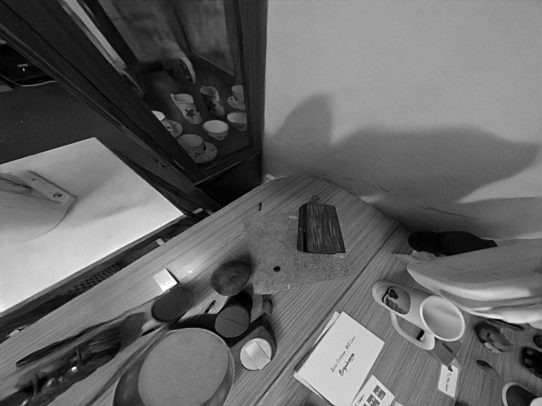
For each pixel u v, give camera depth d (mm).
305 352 238
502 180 200
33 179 254
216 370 213
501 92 147
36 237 225
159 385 200
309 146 373
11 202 196
